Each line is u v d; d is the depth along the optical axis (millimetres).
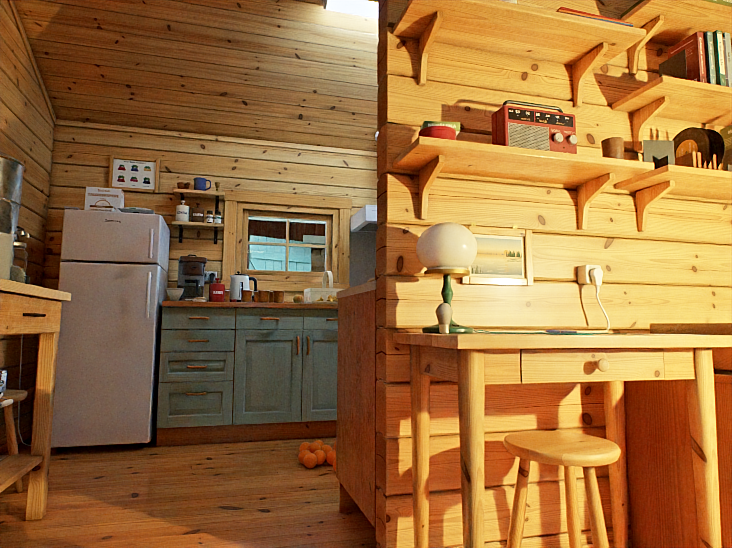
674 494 1531
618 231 1820
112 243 3100
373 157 4285
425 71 1647
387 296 1558
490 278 1638
